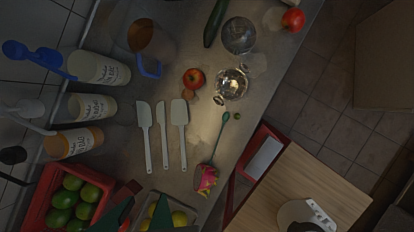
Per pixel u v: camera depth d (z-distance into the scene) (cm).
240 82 58.2
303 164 64.7
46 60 37.4
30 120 48.4
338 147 149.9
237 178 154.4
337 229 67.7
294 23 52.8
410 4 93.8
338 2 136.0
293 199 66.4
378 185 153.9
